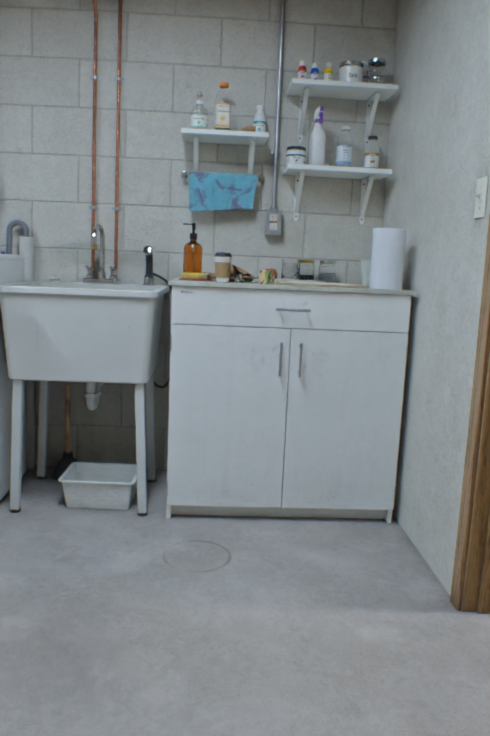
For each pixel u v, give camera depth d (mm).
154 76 2666
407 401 2377
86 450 2906
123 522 2327
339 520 2433
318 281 2586
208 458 2334
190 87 2680
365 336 2290
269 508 2436
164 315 2826
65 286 2659
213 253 2794
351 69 2556
